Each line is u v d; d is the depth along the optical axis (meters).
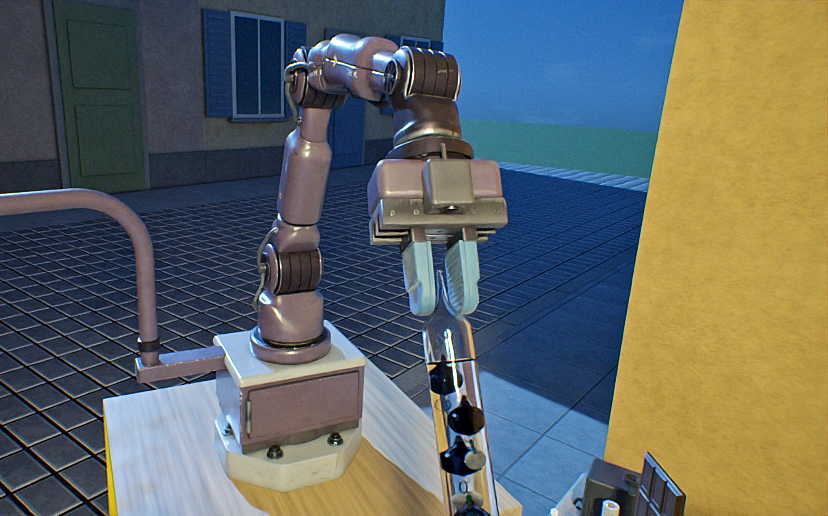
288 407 0.918
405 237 0.460
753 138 0.736
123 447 1.004
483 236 0.489
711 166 0.767
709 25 0.745
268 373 0.895
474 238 0.448
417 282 0.438
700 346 0.811
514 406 2.951
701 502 0.847
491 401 2.986
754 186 0.743
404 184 0.445
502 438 2.681
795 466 0.773
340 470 0.945
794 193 0.722
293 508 0.878
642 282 0.842
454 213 0.446
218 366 0.947
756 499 0.806
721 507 0.833
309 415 0.938
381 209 0.438
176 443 1.019
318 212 0.868
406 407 1.157
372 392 1.206
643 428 0.877
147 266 0.869
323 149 0.811
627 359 0.874
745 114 0.737
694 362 0.819
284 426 0.924
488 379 3.206
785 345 0.753
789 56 0.705
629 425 0.889
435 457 1.009
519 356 3.498
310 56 0.720
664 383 0.848
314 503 0.889
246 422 0.893
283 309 0.922
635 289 0.849
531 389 3.125
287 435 0.940
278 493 0.907
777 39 0.709
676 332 0.826
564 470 2.484
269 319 0.923
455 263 0.455
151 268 0.874
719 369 0.802
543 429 2.769
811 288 0.728
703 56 0.753
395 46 0.584
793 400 0.760
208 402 1.147
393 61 0.486
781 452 0.778
